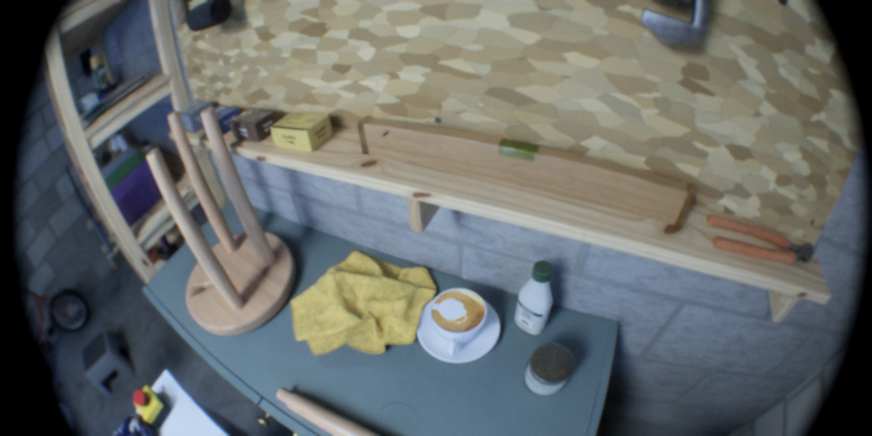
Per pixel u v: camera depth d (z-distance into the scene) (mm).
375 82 498
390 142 475
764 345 470
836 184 230
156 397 474
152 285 703
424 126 455
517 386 537
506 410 504
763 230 320
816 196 264
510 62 399
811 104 214
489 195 422
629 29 309
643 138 380
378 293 677
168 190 427
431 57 438
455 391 538
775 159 288
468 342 606
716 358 559
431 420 497
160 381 547
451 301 605
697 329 540
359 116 552
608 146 410
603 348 574
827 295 224
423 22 409
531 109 427
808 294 246
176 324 620
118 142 1057
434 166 469
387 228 737
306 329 621
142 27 699
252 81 605
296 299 682
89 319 1361
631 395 771
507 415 497
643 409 801
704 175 362
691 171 370
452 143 434
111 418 894
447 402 522
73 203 1344
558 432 461
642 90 345
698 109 321
